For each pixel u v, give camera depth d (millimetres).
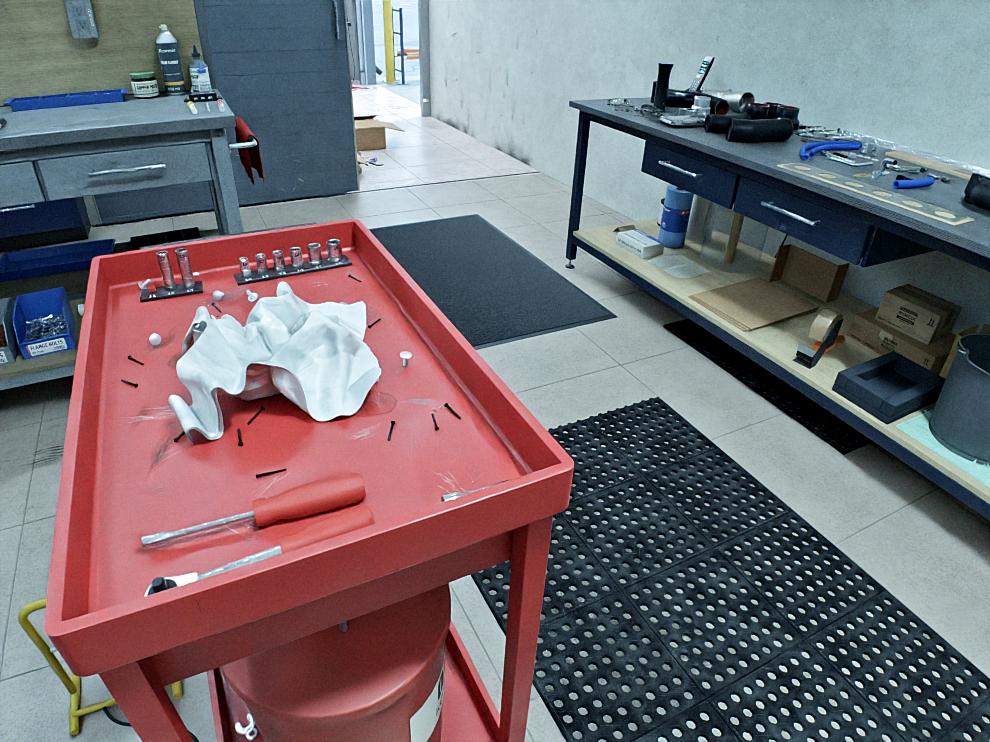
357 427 709
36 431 1900
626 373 2300
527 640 740
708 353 2418
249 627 567
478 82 5154
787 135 2149
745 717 1209
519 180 4381
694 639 1360
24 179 1601
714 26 2860
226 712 1067
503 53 4677
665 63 2471
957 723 1191
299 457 663
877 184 1750
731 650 1352
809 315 2318
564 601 1443
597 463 1859
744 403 2161
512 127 4814
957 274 2143
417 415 732
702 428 2034
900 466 1895
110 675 471
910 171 1879
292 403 744
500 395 690
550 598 1459
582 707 1236
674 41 3109
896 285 2363
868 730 1185
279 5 3272
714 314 2295
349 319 909
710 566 1536
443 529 543
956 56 1971
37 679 1223
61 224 3120
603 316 2665
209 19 3156
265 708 688
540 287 2884
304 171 3792
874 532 1658
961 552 1598
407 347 862
